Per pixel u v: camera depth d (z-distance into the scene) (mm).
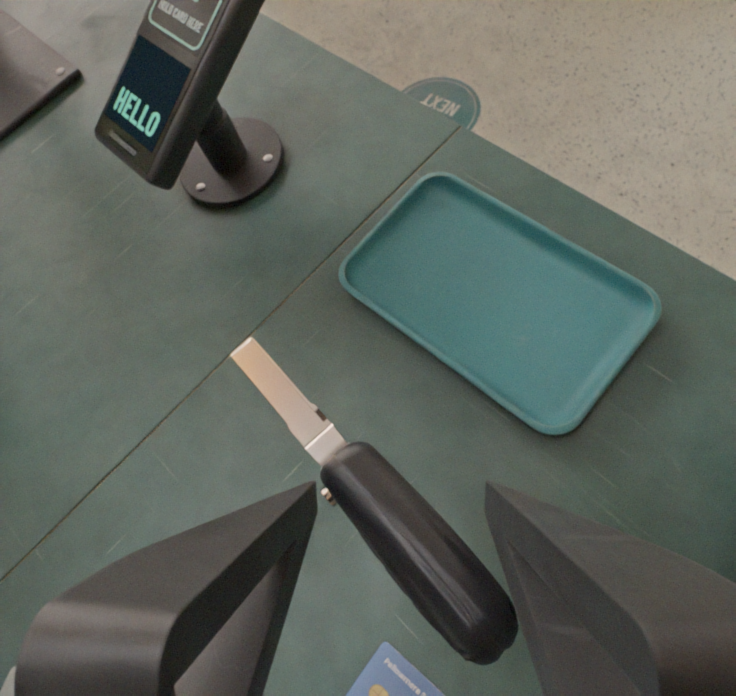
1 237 469
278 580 115
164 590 75
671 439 314
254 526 103
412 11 1802
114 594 74
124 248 441
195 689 96
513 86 1604
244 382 376
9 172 499
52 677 65
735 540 290
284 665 304
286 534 116
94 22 566
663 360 332
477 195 382
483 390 327
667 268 355
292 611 314
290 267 406
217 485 351
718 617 66
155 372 391
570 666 97
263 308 396
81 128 506
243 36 345
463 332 357
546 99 1564
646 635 64
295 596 317
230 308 401
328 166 437
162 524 347
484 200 381
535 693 279
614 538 93
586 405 312
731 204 1340
